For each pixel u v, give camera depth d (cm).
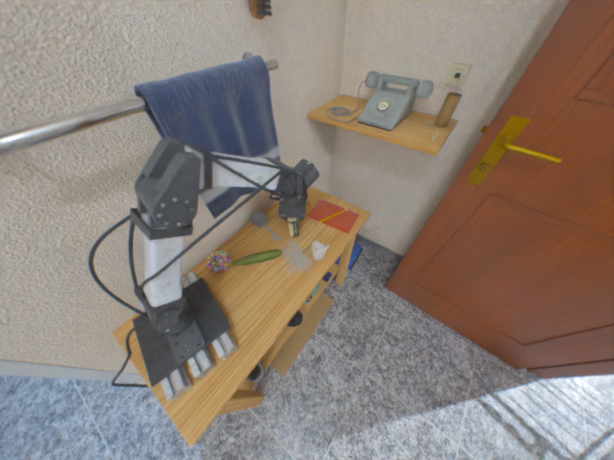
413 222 118.2
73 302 47.5
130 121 41.1
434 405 97.0
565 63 40.5
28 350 44.8
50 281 42.5
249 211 82.5
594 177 47.6
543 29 53.8
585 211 52.1
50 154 34.8
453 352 111.0
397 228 128.4
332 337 115.9
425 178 97.6
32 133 27.6
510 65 60.8
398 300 129.4
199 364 49.1
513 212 62.1
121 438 90.4
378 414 95.1
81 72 33.5
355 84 89.2
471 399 98.4
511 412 95.3
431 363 107.8
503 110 49.9
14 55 28.3
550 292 70.2
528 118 48.1
